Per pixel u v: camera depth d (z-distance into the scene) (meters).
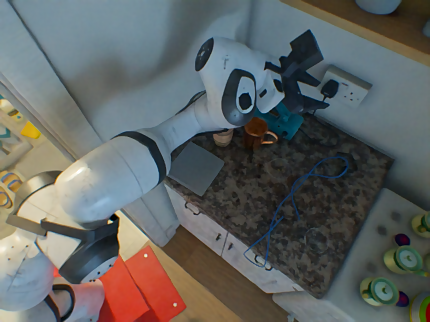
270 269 0.906
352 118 0.972
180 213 1.326
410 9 0.555
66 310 0.728
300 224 0.866
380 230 0.918
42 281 0.464
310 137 1.018
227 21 0.823
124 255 1.691
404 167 0.985
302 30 0.849
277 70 0.557
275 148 0.996
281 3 0.829
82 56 0.487
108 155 0.402
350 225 0.865
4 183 1.893
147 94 0.705
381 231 0.916
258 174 0.947
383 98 0.843
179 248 1.712
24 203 0.440
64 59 0.462
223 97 0.508
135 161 0.410
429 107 0.775
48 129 0.518
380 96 0.844
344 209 0.889
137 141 0.422
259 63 0.545
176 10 0.616
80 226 0.415
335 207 0.892
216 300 1.577
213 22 0.765
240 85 0.506
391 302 0.747
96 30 0.481
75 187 0.379
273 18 0.883
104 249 0.428
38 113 0.475
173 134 0.567
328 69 0.860
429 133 0.831
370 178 0.941
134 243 1.725
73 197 0.377
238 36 0.937
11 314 0.570
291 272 0.799
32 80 0.422
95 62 0.517
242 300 1.577
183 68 0.773
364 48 0.770
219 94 0.512
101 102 0.588
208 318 1.534
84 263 0.412
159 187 1.130
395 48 0.521
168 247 1.715
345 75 0.849
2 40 0.359
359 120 0.959
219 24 0.796
